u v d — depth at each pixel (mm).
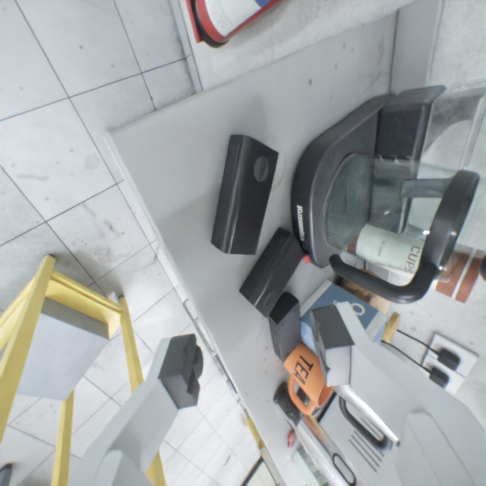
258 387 413
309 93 272
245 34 633
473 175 203
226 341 311
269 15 545
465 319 489
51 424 1033
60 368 762
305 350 421
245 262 288
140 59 847
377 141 332
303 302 430
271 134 252
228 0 452
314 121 294
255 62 650
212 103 197
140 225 1029
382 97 342
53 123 746
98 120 819
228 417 2052
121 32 789
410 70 363
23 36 652
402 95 317
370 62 337
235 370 347
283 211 307
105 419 1213
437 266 213
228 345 316
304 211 287
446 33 325
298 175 285
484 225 389
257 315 341
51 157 767
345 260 505
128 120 879
